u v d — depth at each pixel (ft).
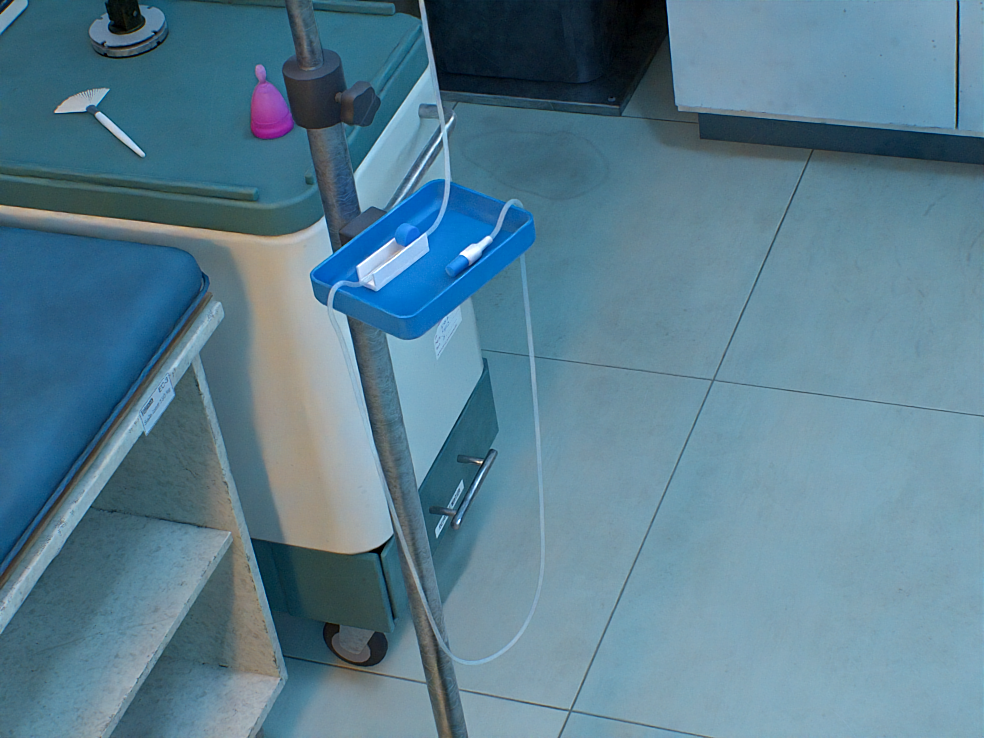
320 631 8.527
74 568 7.333
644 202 10.518
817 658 8.078
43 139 7.272
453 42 11.408
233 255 6.976
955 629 8.101
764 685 8.009
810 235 10.133
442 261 5.287
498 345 9.794
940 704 7.829
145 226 7.045
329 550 7.782
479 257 5.260
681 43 10.233
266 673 7.844
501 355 9.734
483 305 10.042
